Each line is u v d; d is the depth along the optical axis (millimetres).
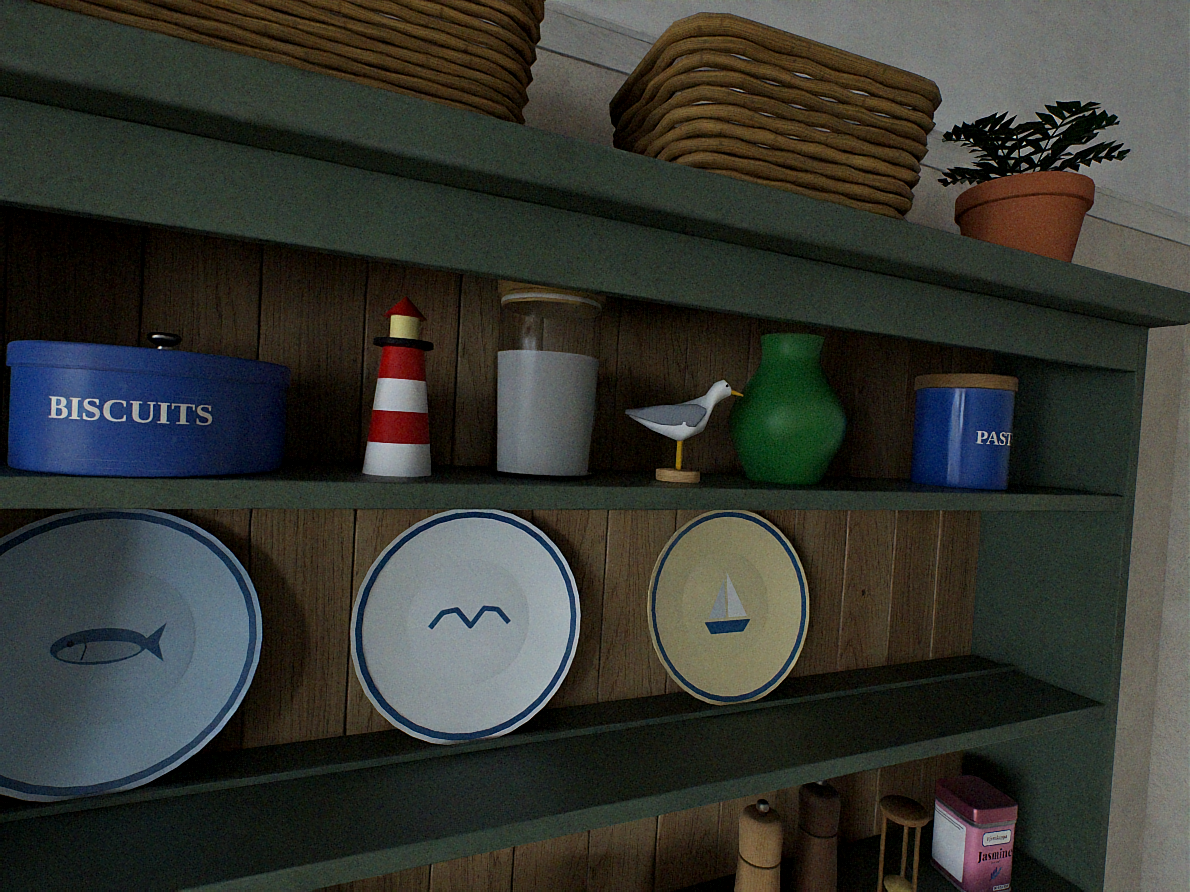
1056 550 894
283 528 607
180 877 433
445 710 636
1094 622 847
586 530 731
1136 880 1291
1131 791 1269
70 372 389
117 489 397
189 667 561
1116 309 735
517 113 487
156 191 395
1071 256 777
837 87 565
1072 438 881
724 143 542
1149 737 1285
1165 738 1269
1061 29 1076
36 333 526
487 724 645
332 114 396
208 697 558
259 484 428
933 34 960
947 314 674
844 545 888
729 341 796
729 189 513
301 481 439
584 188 465
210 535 569
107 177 385
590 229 510
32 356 390
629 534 754
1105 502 808
